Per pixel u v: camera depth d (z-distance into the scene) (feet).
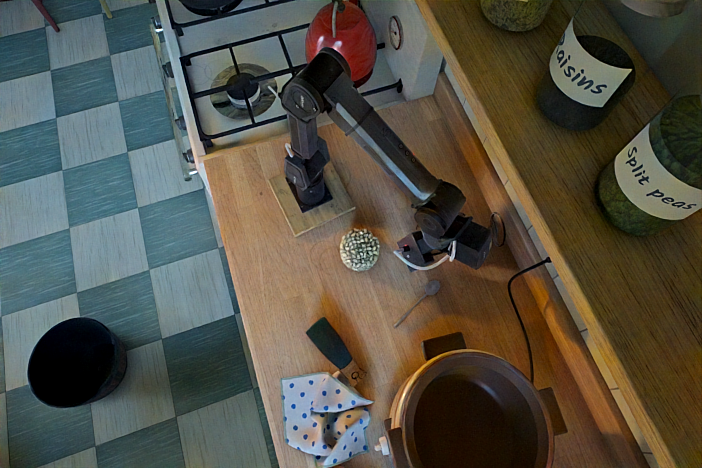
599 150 1.704
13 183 6.882
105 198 6.810
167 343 6.028
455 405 2.766
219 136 3.720
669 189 1.305
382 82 4.072
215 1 4.101
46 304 6.199
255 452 5.554
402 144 2.306
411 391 2.404
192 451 5.549
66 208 6.739
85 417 5.675
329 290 3.248
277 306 3.200
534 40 1.901
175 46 4.142
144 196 6.832
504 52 1.875
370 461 2.840
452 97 3.594
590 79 1.485
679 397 1.378
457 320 3.180
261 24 4.308
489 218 3.477
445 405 2.766
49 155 7.073
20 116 7.334
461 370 2.682
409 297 3.237
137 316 6.156
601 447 2.888
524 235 3.161
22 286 6.288
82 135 7.217
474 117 3.418
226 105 3.950
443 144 3.721
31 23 8.070
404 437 2.318
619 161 1.458
